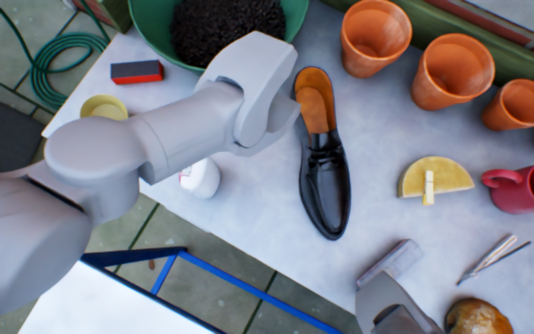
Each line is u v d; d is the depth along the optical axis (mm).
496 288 597
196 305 1374
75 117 654
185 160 310
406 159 650
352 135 659
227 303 1378
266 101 348
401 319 410
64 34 1634
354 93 680
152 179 297
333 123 620
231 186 629
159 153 285
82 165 240
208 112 322
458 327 548
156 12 629
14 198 215
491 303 591
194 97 332
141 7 584
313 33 711
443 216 625
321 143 542
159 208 1463
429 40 674
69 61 1619
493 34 605
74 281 605
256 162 641
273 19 689
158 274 1398
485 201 634
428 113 674
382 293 479
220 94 341
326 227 570
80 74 1604
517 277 602
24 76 1598
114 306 596
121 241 1426
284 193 628
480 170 648
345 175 582
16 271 196
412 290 593
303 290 1398
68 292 600
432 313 585
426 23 640
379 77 690
